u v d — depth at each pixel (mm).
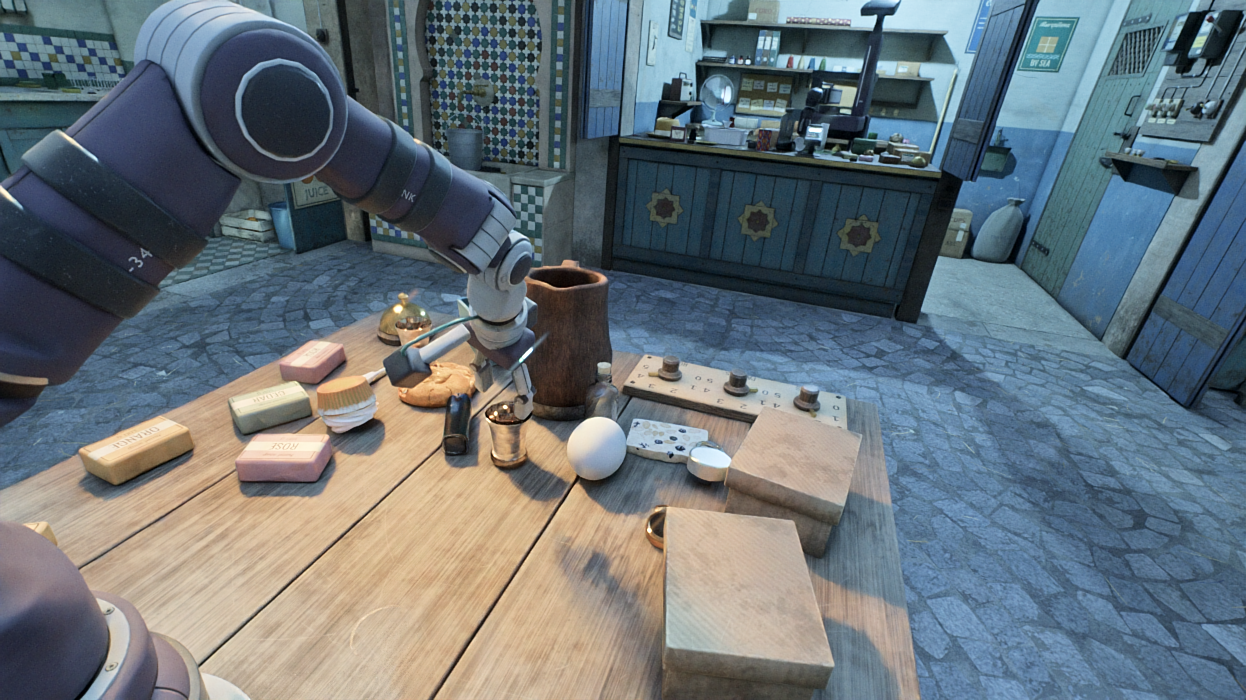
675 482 640
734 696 394
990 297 3982
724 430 743
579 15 3308
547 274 741
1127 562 1703
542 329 677
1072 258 3906
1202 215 2774
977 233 5021
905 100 4807
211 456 624
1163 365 2805
